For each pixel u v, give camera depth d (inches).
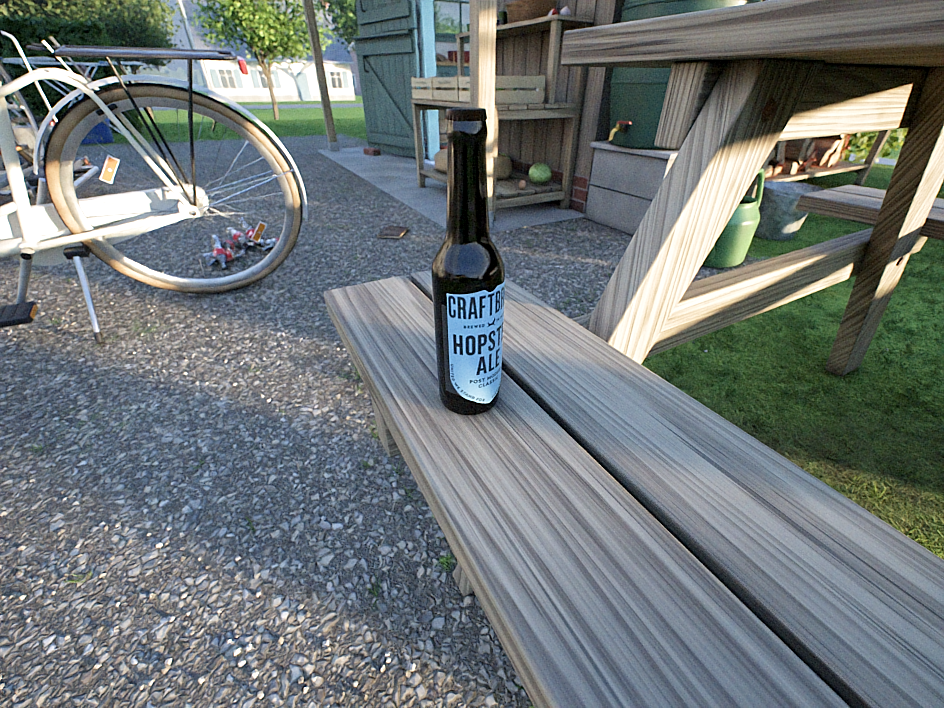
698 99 17.12
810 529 10.22
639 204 83.09
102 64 233.21
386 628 24.02
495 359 12.75
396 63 157.78
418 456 12.19
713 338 51.55
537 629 8.32
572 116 92.27
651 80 71.11
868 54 13.83
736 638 8.20
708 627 8.36
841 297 61.54
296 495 31.76
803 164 112.88
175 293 62.26
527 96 85.39
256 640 23.51
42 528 29.42
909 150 28.11
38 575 26.62
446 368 12.76
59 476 33.29
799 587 9.05
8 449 35.74
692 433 13.01
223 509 30.71
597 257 75.66
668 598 8.83
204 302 59.73
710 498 10.97
